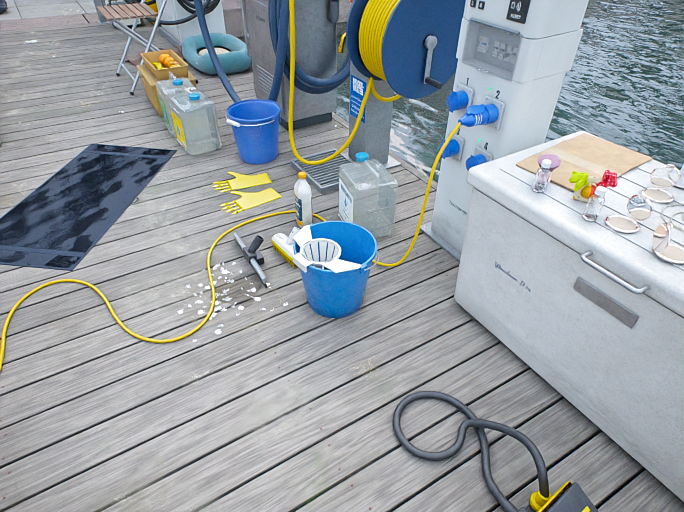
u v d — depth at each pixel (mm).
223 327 1664
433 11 1867
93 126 2935
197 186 2398
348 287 1585
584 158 1443
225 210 2232
